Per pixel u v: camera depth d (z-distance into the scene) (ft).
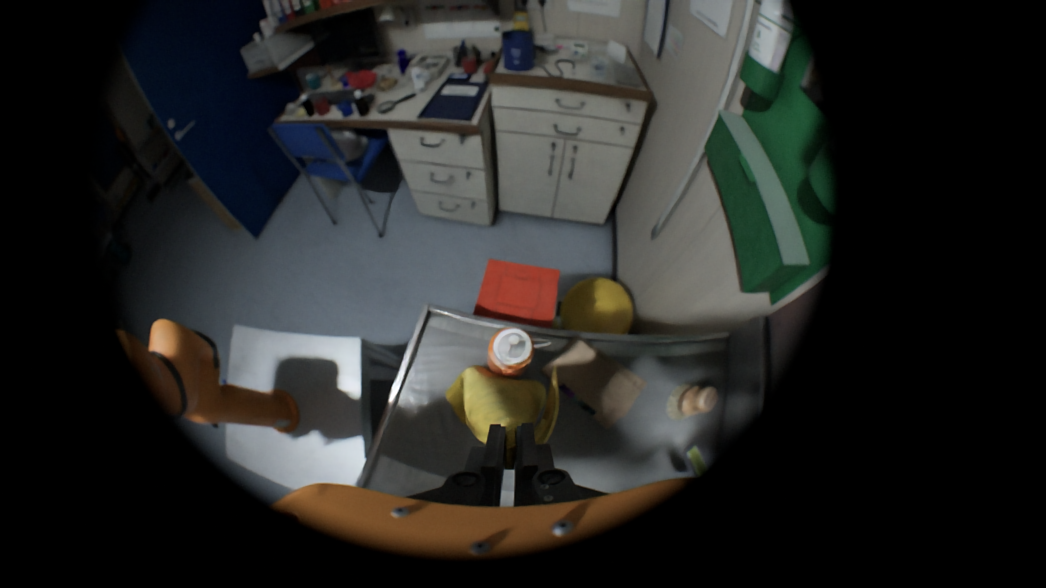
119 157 7.579
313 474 1.023
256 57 4.195
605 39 3.720
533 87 3.184
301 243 5.530
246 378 1.543
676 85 2.406
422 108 3.803
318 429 1.320
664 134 2.813
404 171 4.502
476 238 5.176
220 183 4.551
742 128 1.102
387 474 0.831
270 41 3.889
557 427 0.950
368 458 0.873
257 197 5.659
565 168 3.986
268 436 1.192
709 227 1.640
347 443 1.264
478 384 0.810
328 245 5.430
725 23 1.213
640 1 3.004
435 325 1.433
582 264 4.511
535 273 1.950
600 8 3.354
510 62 3.124
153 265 5.331
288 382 1.577
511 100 3.416
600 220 4.608
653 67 3.110
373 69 5.070
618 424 0.877
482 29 4.252
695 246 1.821
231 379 1.506
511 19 3.996
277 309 4.464
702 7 1.500
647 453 0.697
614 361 1.095
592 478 0.692
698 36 1.731
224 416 0.767
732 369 0.787
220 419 0.730
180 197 7.654
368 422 1.485
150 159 7.425
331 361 1.730
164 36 2.397
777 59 0.638
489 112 3.756
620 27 3.466
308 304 4.538
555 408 0.482
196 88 3.535
